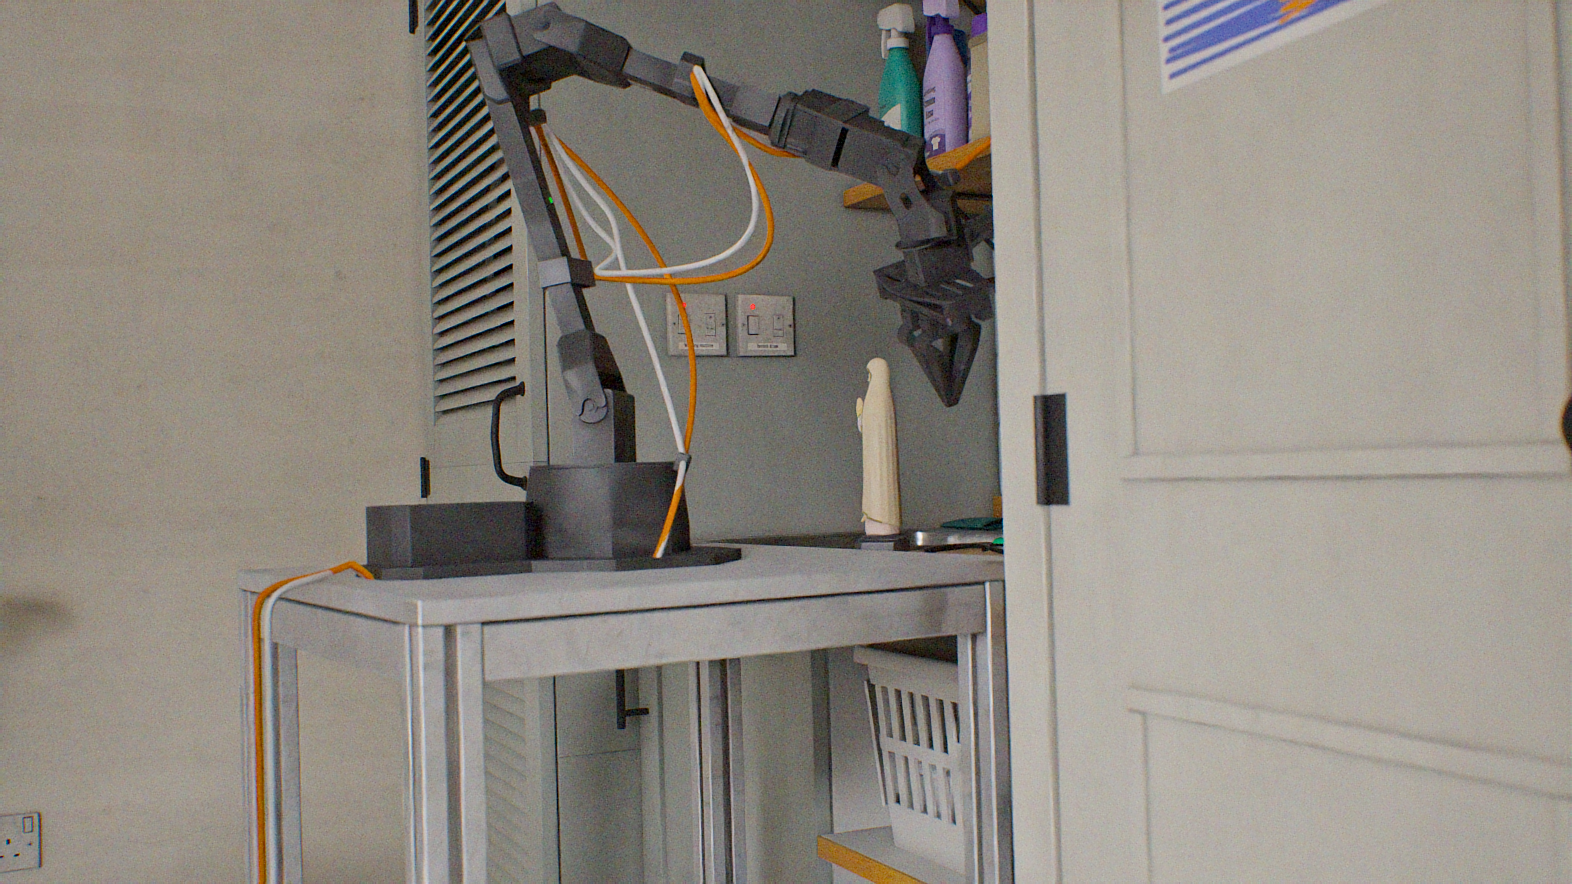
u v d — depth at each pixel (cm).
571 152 132.8
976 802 117.9
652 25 213.8
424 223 261.2
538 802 205.4
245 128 258.0
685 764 196.8
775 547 145.5
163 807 249.5
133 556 248.7
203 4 255.7
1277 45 78.4
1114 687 91.6
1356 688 74.5
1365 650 73.9
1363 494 73.9
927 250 125.3
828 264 224.4
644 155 212.8
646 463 121.2
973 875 118.0
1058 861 97.1
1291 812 78.6
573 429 121.9
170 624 250.8
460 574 113.6
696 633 103.1
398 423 267.3
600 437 121.7
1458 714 69.1
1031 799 99.0
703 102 122.1
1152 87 87.4
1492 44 66.8
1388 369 72.3
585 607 98.6
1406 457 71.0
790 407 221.2
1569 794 63.6
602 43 122.7
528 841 210.1
